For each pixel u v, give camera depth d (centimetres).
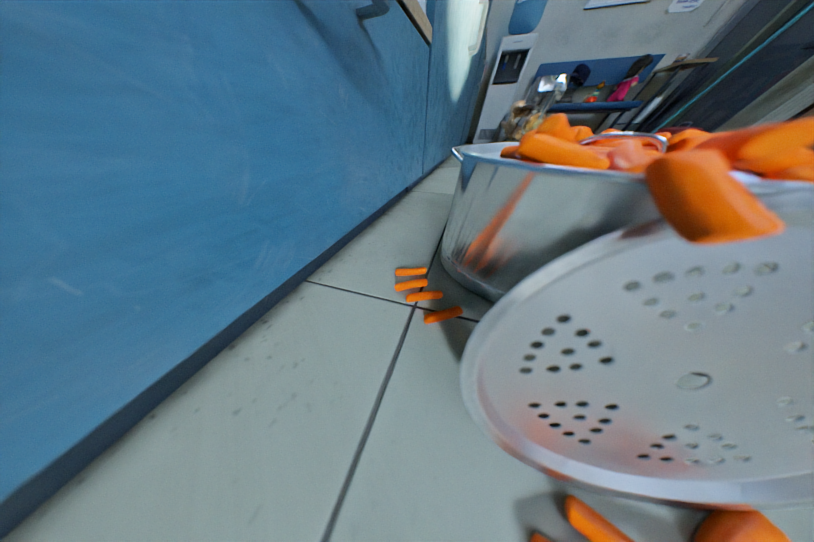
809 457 9.4
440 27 33.9
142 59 7.0
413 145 39.0
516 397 10.6
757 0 121.5
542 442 11.4
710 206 5.3
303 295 24.4
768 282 7.4
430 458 12.4
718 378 8.8
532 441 11.5
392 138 28.7
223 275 11.8
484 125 199.3
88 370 7.9
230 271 12.1
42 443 7.4
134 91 7.0
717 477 10.5
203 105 8.8
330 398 15.1
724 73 126.1
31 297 6.3
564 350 18.3
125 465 12.1
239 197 11.4
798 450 9.4
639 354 9.0
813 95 88.1
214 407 14.6
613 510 10.7
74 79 6.0
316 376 16.4
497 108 184.4
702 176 5.6
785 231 6.9
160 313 9.5
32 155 5.7
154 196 8.2
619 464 11.1
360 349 18.4
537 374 10.0
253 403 14.9
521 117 134.3
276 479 11.6
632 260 7.8
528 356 17.8
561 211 10.5
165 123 7.9
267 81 11.0
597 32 148.7
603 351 9.2
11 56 5.1
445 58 42.1
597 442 10.8
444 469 12.0
